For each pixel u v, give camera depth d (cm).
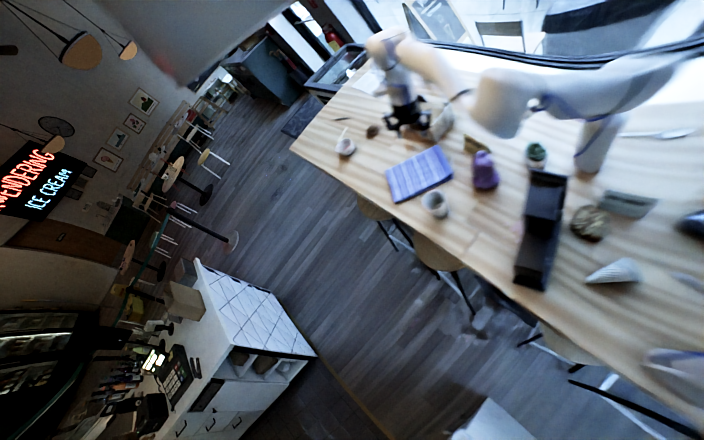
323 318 228.6
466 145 96.2
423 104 111.4
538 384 128.4
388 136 121.4
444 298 184.9
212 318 159.7
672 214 55.8
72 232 542.1
